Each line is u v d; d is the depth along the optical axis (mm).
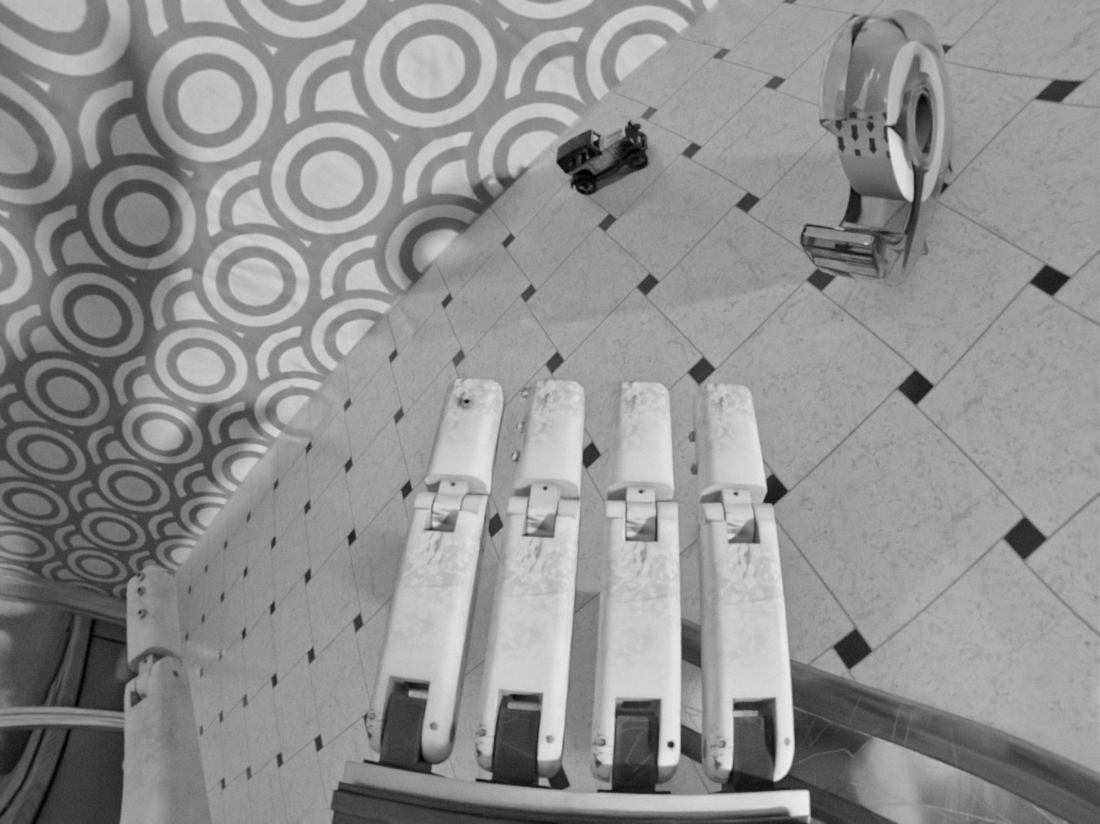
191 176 323
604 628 100
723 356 225
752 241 236
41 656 836
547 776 88
